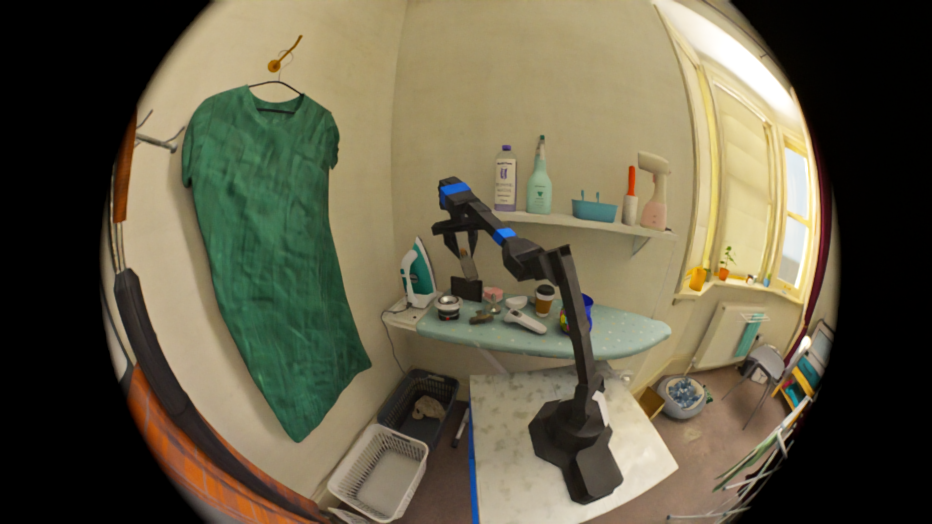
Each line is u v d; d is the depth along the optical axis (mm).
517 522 186
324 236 545
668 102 467
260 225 329
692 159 515
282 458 333
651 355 874
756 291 685
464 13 551
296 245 437
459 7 537
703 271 702
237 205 266
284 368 396
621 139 616
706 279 808
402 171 911
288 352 428
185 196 150
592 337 603
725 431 403
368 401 867
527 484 267
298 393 417
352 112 608
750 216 627
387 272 1013
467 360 1153
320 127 433
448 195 467
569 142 688
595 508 175
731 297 843
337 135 500
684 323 1010
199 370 174
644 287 762
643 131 569
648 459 234
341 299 622
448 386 1203
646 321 646
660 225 543
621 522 304
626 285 788
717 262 869
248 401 300
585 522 390
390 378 1068
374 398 916
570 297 325
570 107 636
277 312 400
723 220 747
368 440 763
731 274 826
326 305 580
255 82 215
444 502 601
